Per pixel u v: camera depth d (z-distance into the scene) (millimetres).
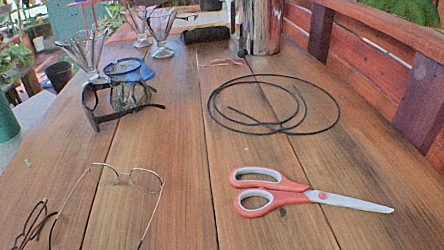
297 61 630
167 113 442
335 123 398
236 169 311
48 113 460
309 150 351
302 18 960
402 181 288
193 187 303
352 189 287
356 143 358
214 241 242
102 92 523
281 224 255
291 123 406
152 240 243
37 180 307
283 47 723
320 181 302
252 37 635
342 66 713
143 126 412
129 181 312
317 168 321
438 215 235
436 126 357
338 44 717
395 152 335
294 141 369
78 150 363
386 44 497
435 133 368
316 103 457
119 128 409
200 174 321
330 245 229
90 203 280
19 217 252
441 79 321
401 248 212
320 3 694
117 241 240
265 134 380
